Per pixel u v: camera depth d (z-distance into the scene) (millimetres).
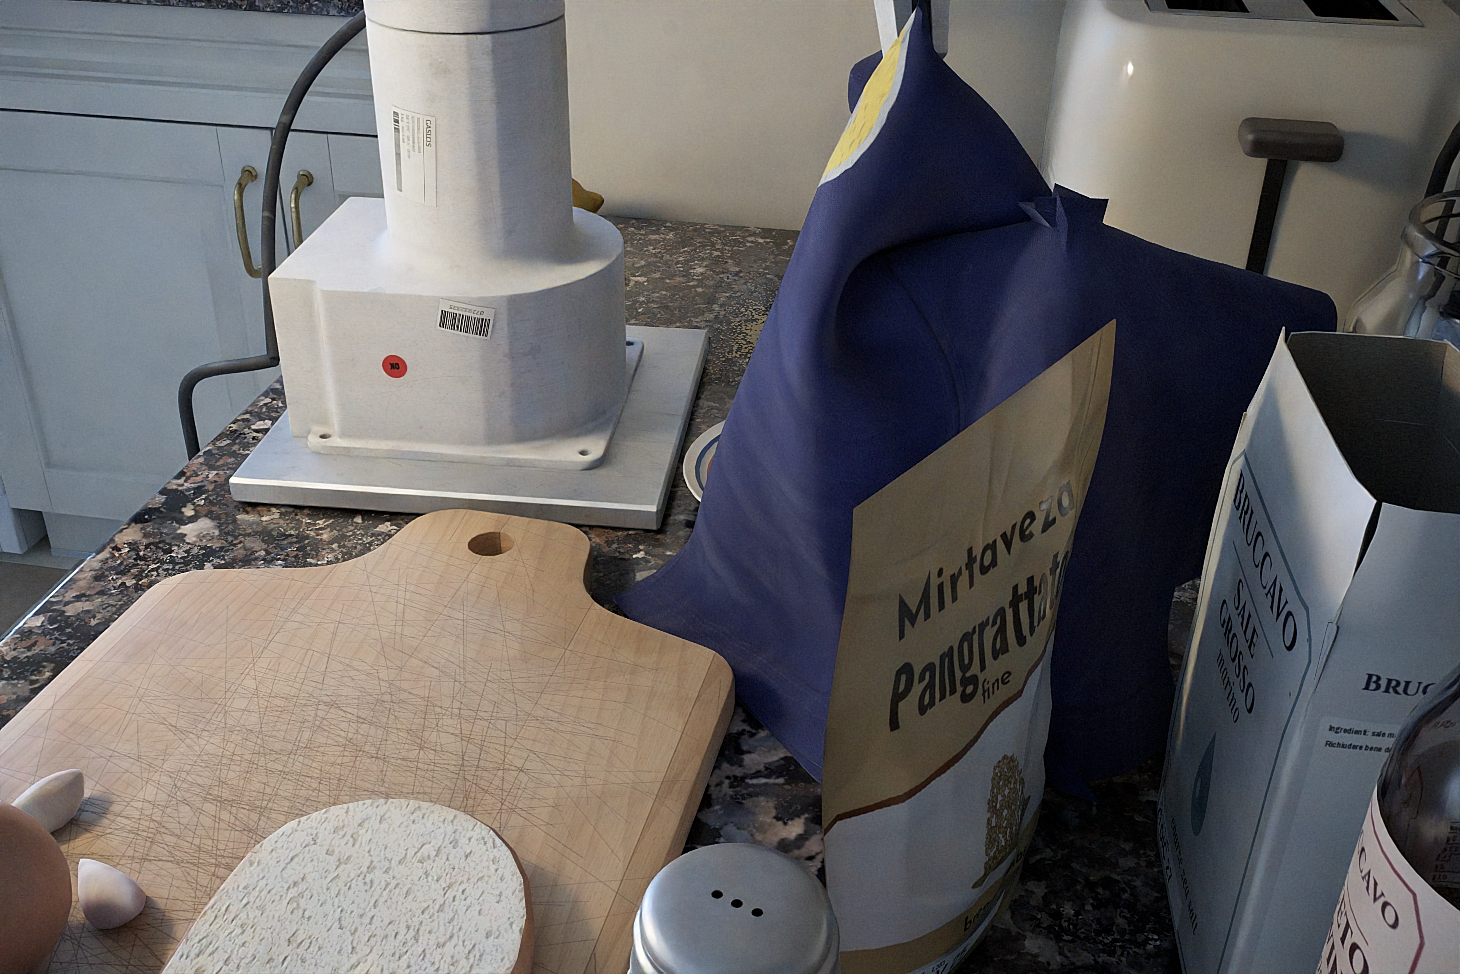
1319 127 539
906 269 438
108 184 1810
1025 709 367
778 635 512
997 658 350
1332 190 565
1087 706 424
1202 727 389
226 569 534
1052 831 443
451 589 524
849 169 403
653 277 834
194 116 1735
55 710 460
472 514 570
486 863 385
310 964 354
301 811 422
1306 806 318
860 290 446
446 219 584
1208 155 568
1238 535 370
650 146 904
